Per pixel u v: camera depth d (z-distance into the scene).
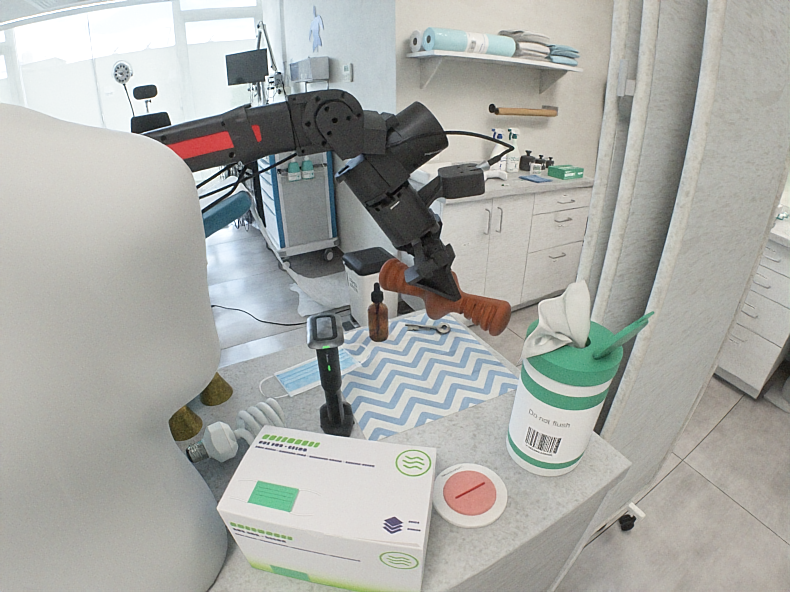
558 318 0.415
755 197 0.590
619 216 0.536
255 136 0.352
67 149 0.177
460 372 0.696
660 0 0.395
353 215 2.894
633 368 0.570
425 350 0.752
